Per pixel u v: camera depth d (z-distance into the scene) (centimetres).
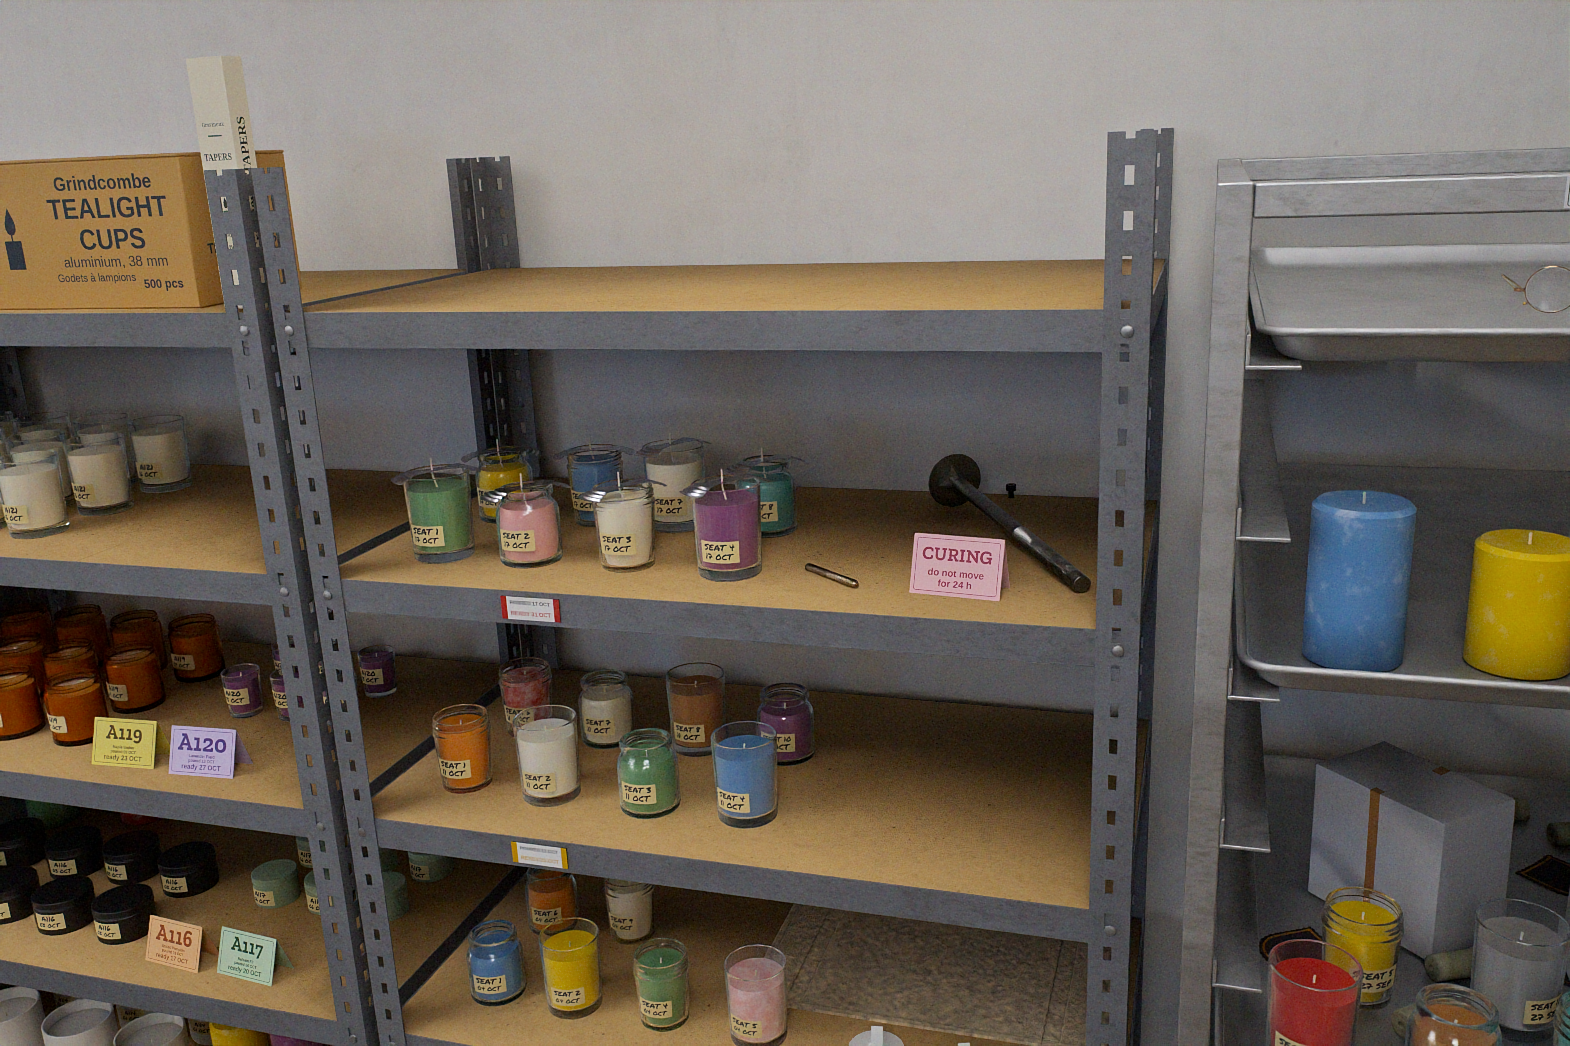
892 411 178.2
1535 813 156.8
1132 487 120.3
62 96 203.9
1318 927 136.5
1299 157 147.6
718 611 136.7
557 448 195.0
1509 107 147.4
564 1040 164.0
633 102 177.2
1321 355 94.4
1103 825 130.3
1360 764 138.0
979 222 168.0
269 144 195.4
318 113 191.6
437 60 183.9
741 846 148.4
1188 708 177.3
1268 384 163.0
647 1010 164.2
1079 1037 159.9
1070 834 147.9
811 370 180.1
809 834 150.3
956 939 180.4
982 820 151.7
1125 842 130.1
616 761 170.3
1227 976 109.4
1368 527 100.2
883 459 180.5
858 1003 167.9
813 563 148.4
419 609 147.9
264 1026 173.7
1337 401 161.2
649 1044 162.6
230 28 192.1
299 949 185.4
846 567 146.5
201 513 181.1
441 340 137.7
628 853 148.5
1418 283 132.9
